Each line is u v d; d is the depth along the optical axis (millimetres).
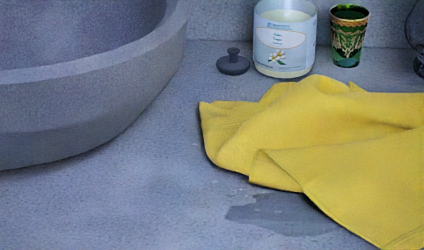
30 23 1341
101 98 1102
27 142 1108
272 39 1342
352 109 1214
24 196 1161
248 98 1331
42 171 1199
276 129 1204
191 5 1427
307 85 1218
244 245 1097
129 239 1103
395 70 1391
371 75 1380
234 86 1354
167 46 1139
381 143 1210
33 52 1331
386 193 1158
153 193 1168
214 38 1445
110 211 1141
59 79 1069
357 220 1126
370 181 1162
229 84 1358
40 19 1340
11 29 1343
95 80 1087
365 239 1102
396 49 1437
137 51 1107
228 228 1120
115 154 1228
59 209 1143
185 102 1321
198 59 1409
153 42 1122
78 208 1145
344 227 1123
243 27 1436
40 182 1182
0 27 1343
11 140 1099
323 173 1164
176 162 1216
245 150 1190
